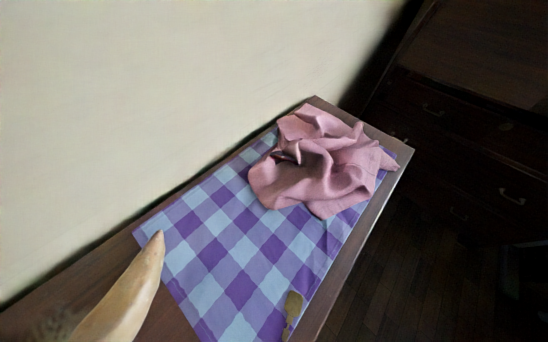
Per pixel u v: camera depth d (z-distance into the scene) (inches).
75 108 7.03
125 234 11.02
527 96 24.43
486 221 36.92
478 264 41.95
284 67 15.01
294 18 12.78
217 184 13.34
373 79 45.19
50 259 9.80
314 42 16.29
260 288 9.99
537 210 30.67
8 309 9.00
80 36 6.17
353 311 34.79
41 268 9.75
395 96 33.48
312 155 13.82
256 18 10.50
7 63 5.54
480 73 26.04
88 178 8.76
